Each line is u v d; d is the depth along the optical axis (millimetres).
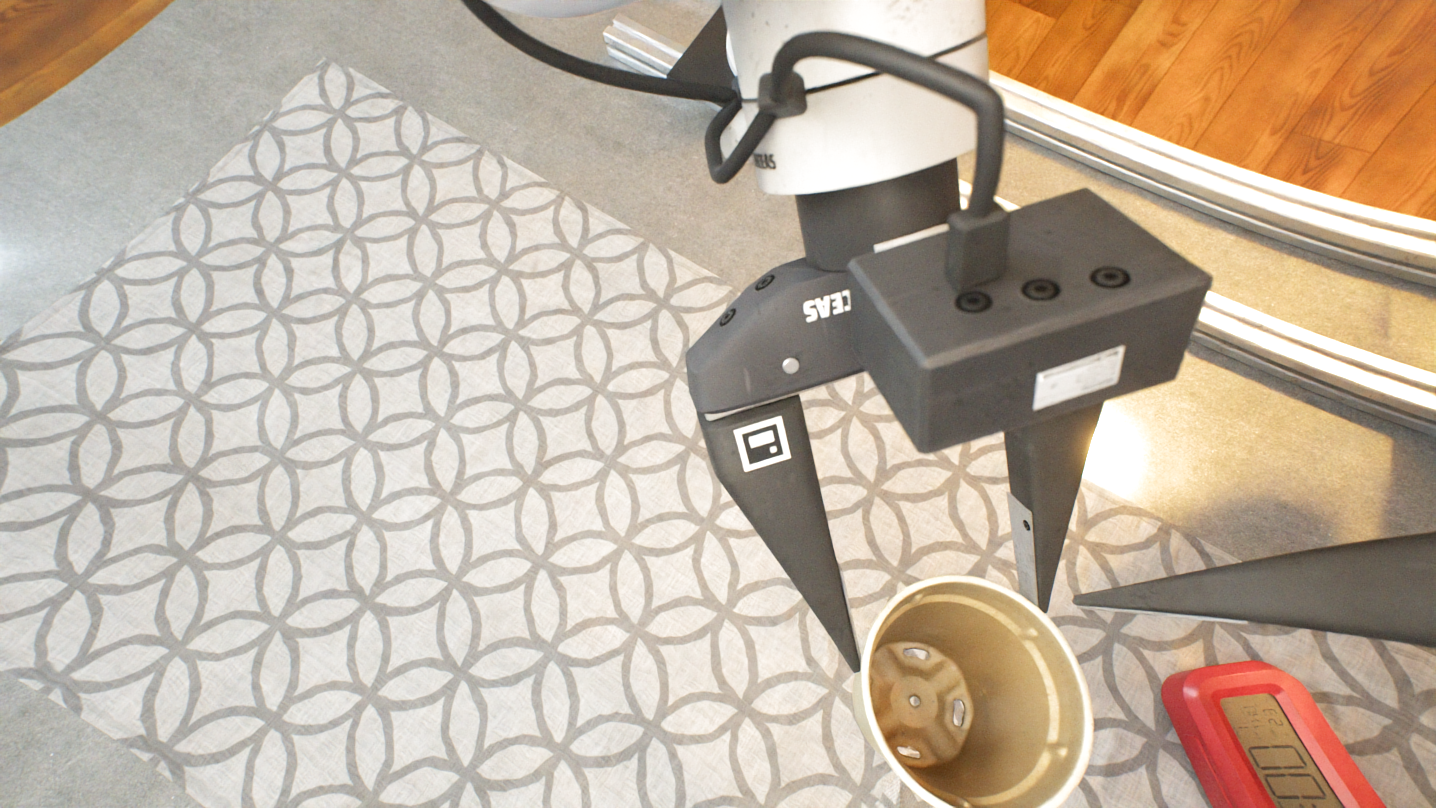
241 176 796
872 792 577
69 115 826
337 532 668
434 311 733
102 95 833
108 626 656
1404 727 578
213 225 778
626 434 680
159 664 643
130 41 854
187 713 629
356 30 850
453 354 717
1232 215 701
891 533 637
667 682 610
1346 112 1780
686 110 792
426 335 725
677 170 769
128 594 663
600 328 717
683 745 595
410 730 612
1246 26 1872
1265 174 1748
